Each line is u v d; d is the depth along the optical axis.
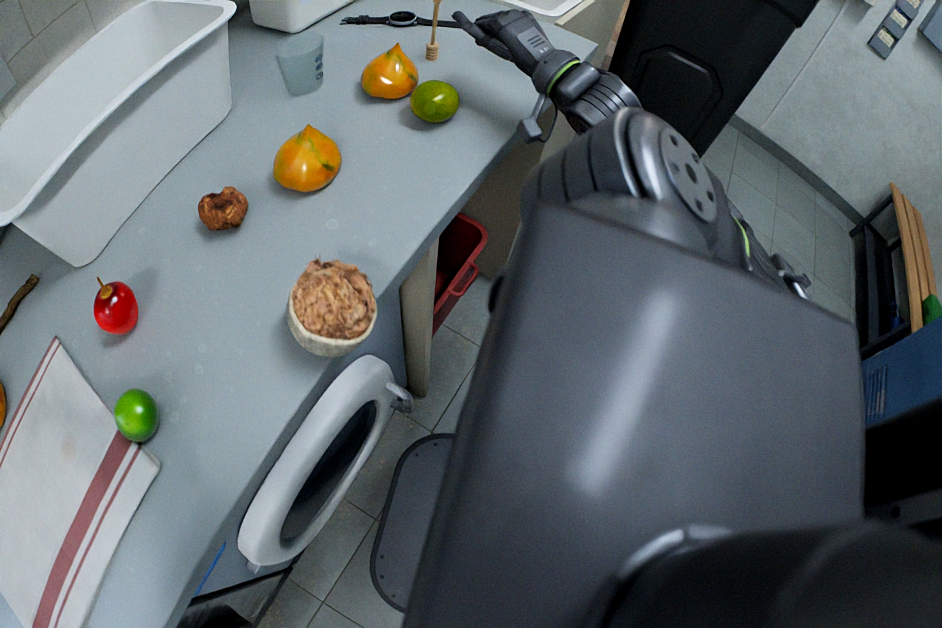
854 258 1.897
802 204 1.972
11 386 0.304
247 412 0.359
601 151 0.206
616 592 0.101
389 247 0.445
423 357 0.982
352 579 1.056
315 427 0.587
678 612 0.069
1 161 0.290
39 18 0.254
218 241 0.422
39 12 0.247
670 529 0.111
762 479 0.120
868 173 1.742
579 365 0.128
